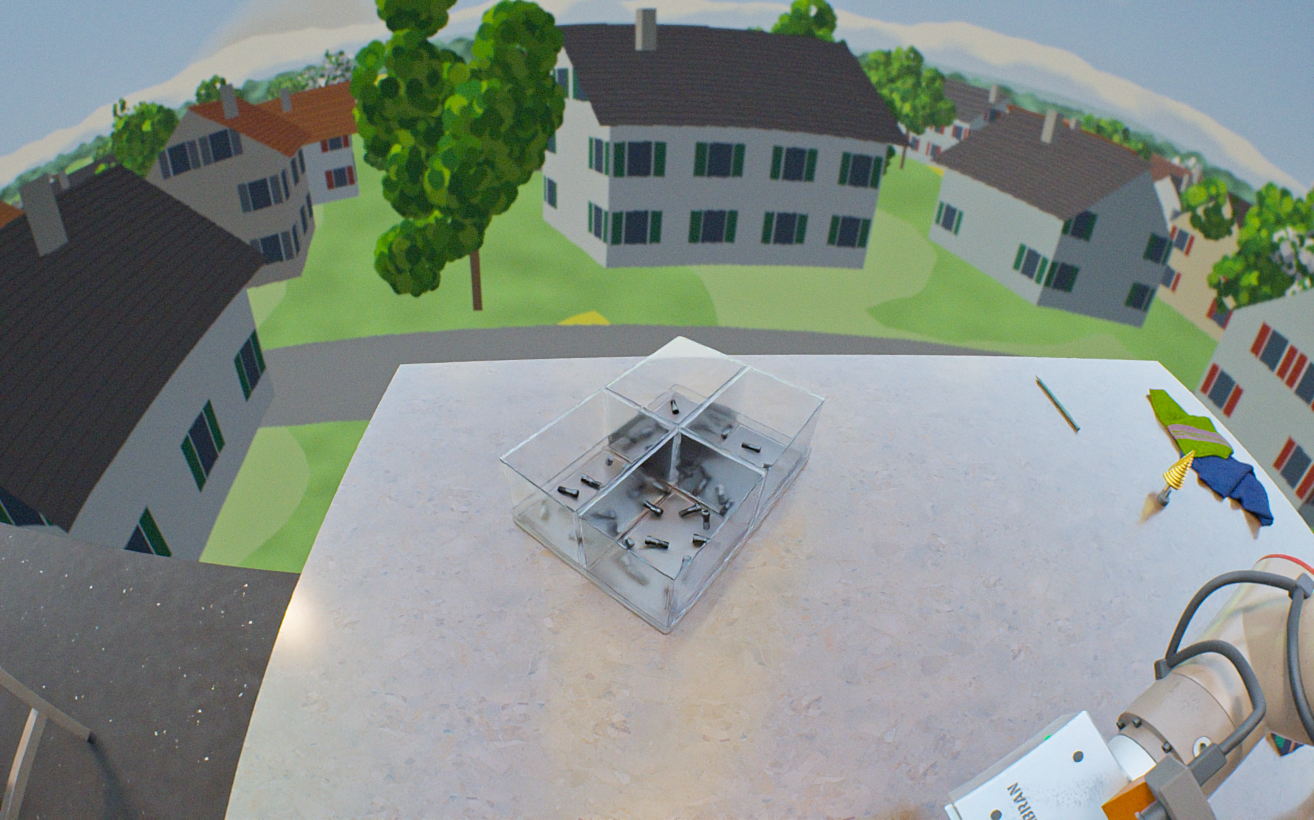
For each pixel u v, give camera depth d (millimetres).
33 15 3251
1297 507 3437
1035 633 427
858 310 9478
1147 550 486
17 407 6158
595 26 8240
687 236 10236
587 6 7980
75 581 1043
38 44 3744
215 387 9805
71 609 956
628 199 10198
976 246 7817
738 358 861
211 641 1027
